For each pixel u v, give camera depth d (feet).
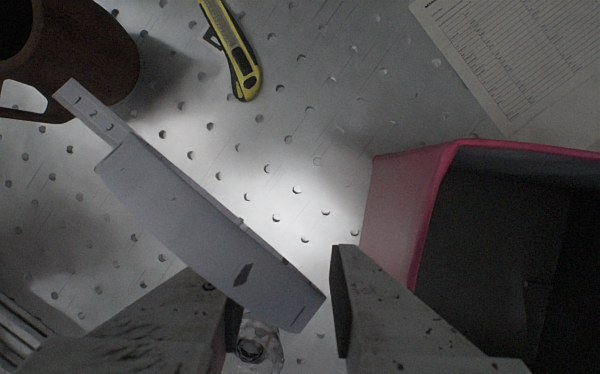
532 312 1.468
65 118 1.324
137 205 0.236
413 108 1.478
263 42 1.501
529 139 1.454
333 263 0.321
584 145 1.441
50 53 1.042
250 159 1.541
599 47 1.410
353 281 0.278
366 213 1.380
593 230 1.278
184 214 0.232
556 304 1.415
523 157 0.659
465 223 1.462
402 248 0.714
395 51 1.466
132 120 1.565
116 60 1.279
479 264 1.473
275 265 0.248
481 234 1.461
